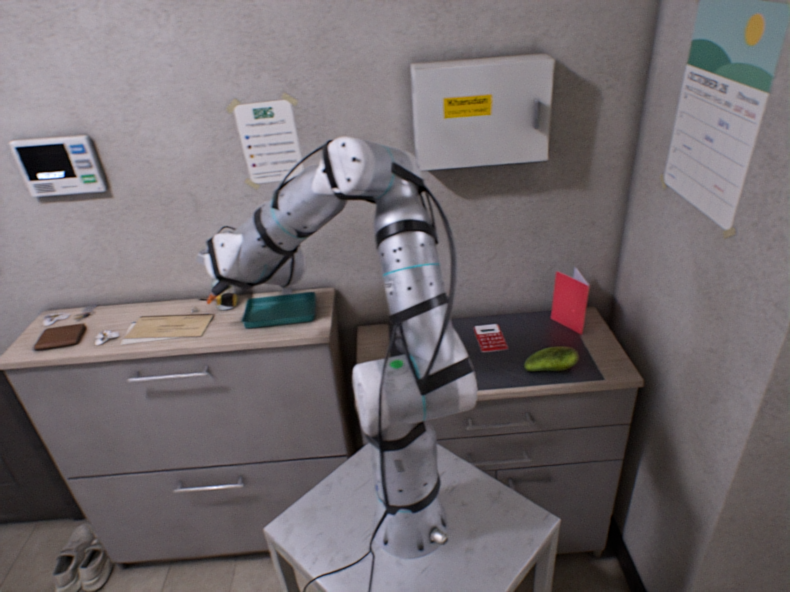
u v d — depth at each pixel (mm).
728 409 1201
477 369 1550
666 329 1448
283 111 1434
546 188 1580
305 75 1392
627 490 1795
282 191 1049
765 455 1171
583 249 1688
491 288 1743
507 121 1387
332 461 1737
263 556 2007
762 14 996
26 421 1918
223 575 1954
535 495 1701
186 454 1690
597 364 1536
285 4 1309
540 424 1547
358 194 951
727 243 1156
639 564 1747
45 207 1536
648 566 1681
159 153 1475
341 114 1446
